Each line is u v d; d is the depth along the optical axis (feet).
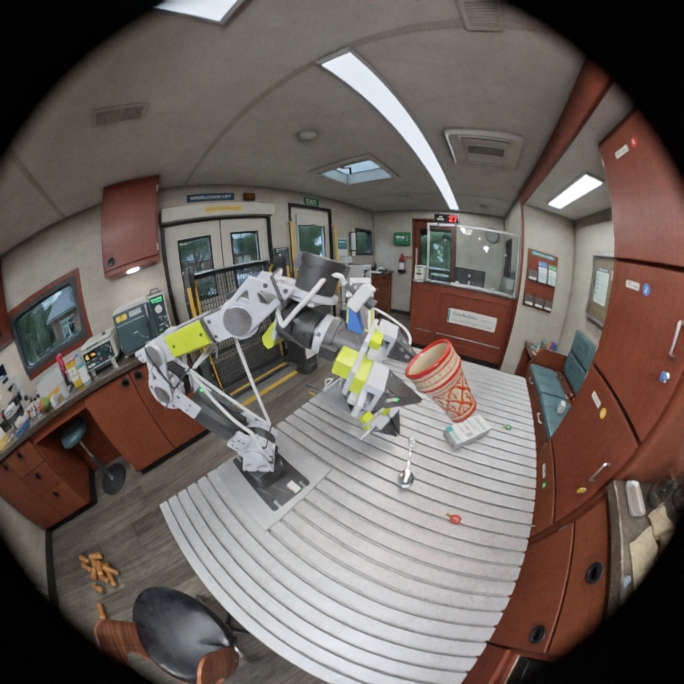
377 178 5.574
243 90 0.892
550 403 2.791
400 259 11.771
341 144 3.198
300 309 0.830
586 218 1.549
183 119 0.980
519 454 1.346
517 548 0.502
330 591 0.611
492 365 6.969
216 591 0.436
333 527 1.112
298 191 6.874
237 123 1.720
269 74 0.691
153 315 3.122
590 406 1.003
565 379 3.367
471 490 1.196
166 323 3.424
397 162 4.058
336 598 0.568
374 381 0.711
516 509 0.847
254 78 0.698
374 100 1.425
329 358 0.871
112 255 2.154
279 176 4.950
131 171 1.438
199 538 0.832
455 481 1.327
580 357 2.625
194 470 3.588
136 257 2.711
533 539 0.801
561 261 3.341
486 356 6.900
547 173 1.280
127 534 1.195
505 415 1.877
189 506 1.082
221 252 5.534
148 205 2.426
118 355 2.705
